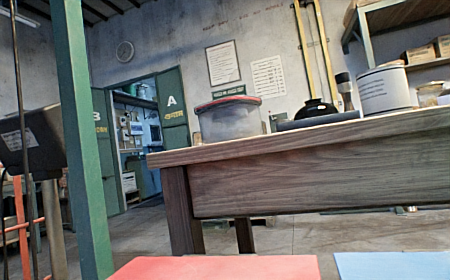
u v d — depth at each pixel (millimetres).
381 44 2792
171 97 3602
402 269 249
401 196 399
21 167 654
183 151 495
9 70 3149
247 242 957
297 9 2999
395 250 1487
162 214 3473
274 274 279
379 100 500
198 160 485
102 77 4106
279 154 463
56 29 459
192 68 3566
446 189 379
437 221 1800
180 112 3531
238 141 459
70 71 447
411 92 2696
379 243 1608
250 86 3289
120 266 1884
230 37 3382
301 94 3077
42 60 3612
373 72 505
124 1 3739
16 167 659
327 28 2980
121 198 4018
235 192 491
